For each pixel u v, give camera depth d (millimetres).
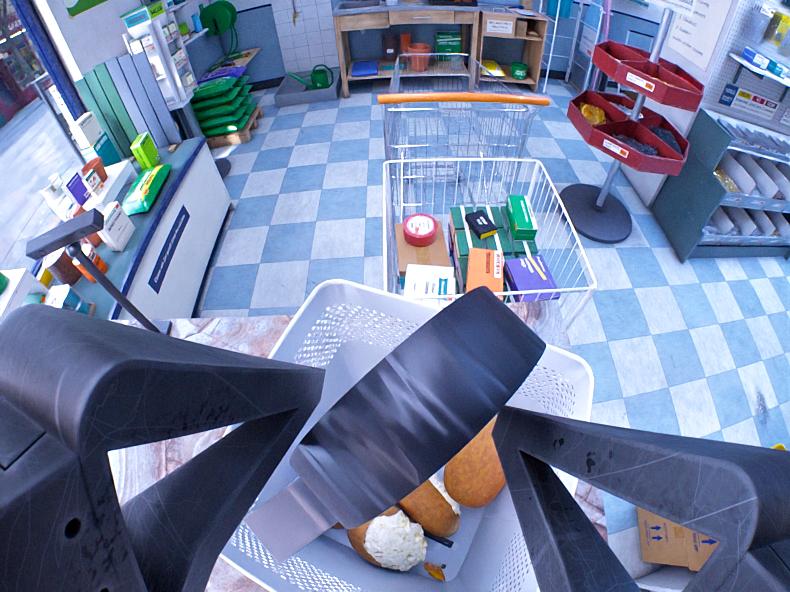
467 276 1006
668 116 1666
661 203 1950
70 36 1098
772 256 1797
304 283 1833
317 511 123
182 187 1567
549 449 65
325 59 3222
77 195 1207
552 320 624
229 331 640
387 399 71
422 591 303
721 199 1385
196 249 1725
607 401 1378
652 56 1161
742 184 1408
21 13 824
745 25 928
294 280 1848
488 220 1136
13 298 810
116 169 1397
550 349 266
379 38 3067
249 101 2730
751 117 1351
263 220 2133
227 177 2449
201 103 2378
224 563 395
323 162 2452
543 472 71
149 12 1329
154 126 1557
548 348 266
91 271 443
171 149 1655
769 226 1583
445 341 77
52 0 898
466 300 86
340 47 2654
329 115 2885
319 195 2235
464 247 1109
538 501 62
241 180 2406
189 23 2256
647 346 1511
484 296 93
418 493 389
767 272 1719
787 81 971
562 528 55
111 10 1336
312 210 2155
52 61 1094
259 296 1798
